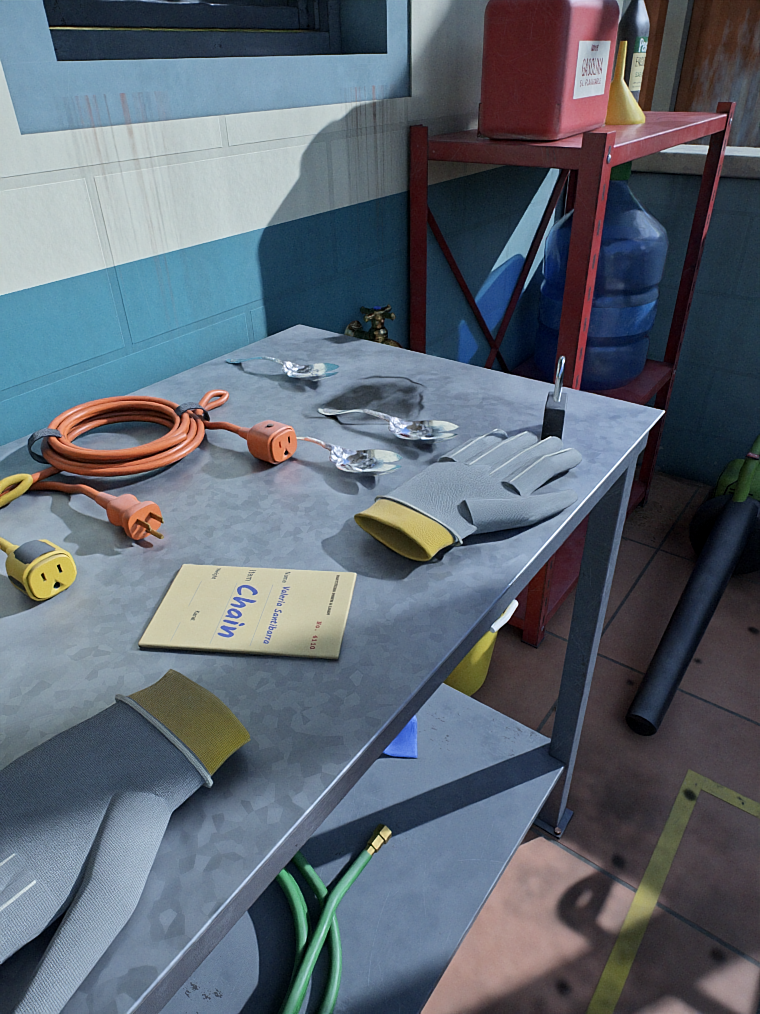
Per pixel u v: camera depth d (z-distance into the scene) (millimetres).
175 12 894
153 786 359
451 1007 946
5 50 647
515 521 566
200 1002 805
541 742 1097
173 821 365
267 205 955
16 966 308
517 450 658
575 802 1199
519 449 661
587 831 1154
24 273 720
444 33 1146
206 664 459
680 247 1822
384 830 956
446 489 591
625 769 1252
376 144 1096
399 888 910
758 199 1671
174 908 327
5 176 677
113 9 831
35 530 596
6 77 654
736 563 1506
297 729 413
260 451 672
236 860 346
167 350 896
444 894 902
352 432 738
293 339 986
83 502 632
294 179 980
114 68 733
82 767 365
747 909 1044
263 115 902
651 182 1793
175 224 847
